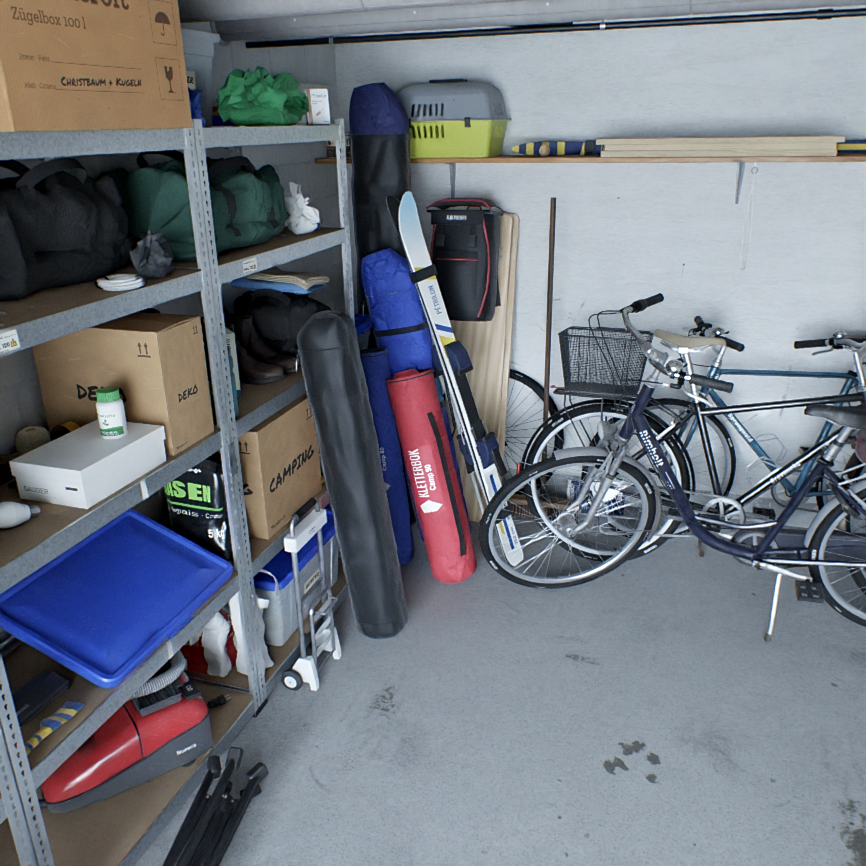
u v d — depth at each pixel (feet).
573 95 11.301
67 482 5.930
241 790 7.476
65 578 7.104
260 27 9.068
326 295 12.688
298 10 7.472
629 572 11.255
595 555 11.511
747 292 11.472
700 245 11.454
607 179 11.544
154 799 7.328
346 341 8.576
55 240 6.091
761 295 11.427
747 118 10.717
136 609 7.082
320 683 9.137
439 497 10.570
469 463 11.232
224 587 7.821
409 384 10.318
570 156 11.014
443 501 10.585
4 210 5.622
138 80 5.811
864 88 10.188
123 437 6.482
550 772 7.829
